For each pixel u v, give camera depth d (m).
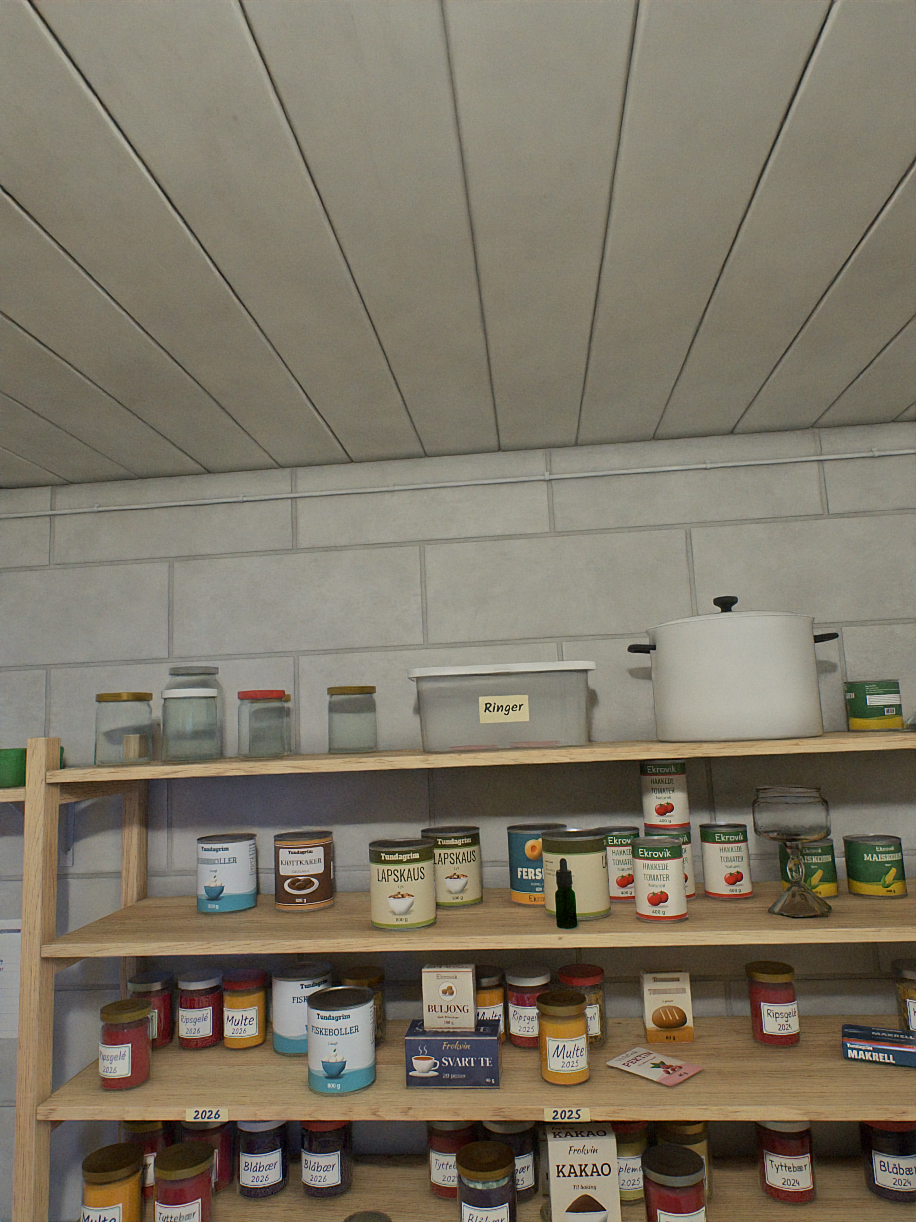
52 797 1.222
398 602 1.527
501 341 1.103
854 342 1.153
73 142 0.703
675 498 1.503
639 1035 1.302
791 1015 1.234
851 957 1.366
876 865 1.235
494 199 0.804
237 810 1.503
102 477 1.598
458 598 1.517
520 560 1.515
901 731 1.210
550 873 1.202
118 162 0.729
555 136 0.721
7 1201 1.447
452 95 0.673
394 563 1.539
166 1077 1.221
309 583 1.550
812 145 0.747
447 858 1.297
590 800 1.443
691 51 0.635
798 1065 1.166
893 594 1.441
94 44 0.605
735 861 1.265
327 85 0.653
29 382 1.165
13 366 1.113
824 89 0.680
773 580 1.465
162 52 0.614
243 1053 1.300
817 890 1.238
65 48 0.608
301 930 1.189
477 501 1.539
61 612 1.591
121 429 1.356
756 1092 1.089
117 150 0.714
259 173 0.752
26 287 0.922
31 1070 1.147
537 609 1.500
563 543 1.512
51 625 1.590
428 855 1.194
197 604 1.566
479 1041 1.143
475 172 0.763
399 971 1.435
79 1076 1.239
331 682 1.519
